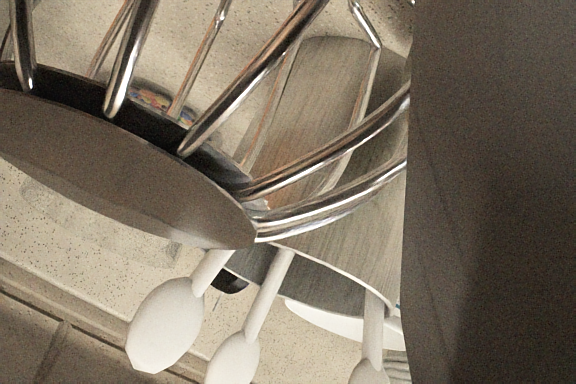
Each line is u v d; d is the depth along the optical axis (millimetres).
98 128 81
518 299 50
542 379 51
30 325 458
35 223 446
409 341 92
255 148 153
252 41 286
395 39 253
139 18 74
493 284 53
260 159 240
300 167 92
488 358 57
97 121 80
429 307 75
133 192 100
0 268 443
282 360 619
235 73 316
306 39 272
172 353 209
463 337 61
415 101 73
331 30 261
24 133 91
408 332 92
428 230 72
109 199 108
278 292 290
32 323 459
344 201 104
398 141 249
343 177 235
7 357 443
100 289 483
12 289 449
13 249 433
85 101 85
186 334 213
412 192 80
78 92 84
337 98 248
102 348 501
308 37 270
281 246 220
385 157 244
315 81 253
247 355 277
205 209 97
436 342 72
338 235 226
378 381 233
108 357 505
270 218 101
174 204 99
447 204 61
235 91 80
